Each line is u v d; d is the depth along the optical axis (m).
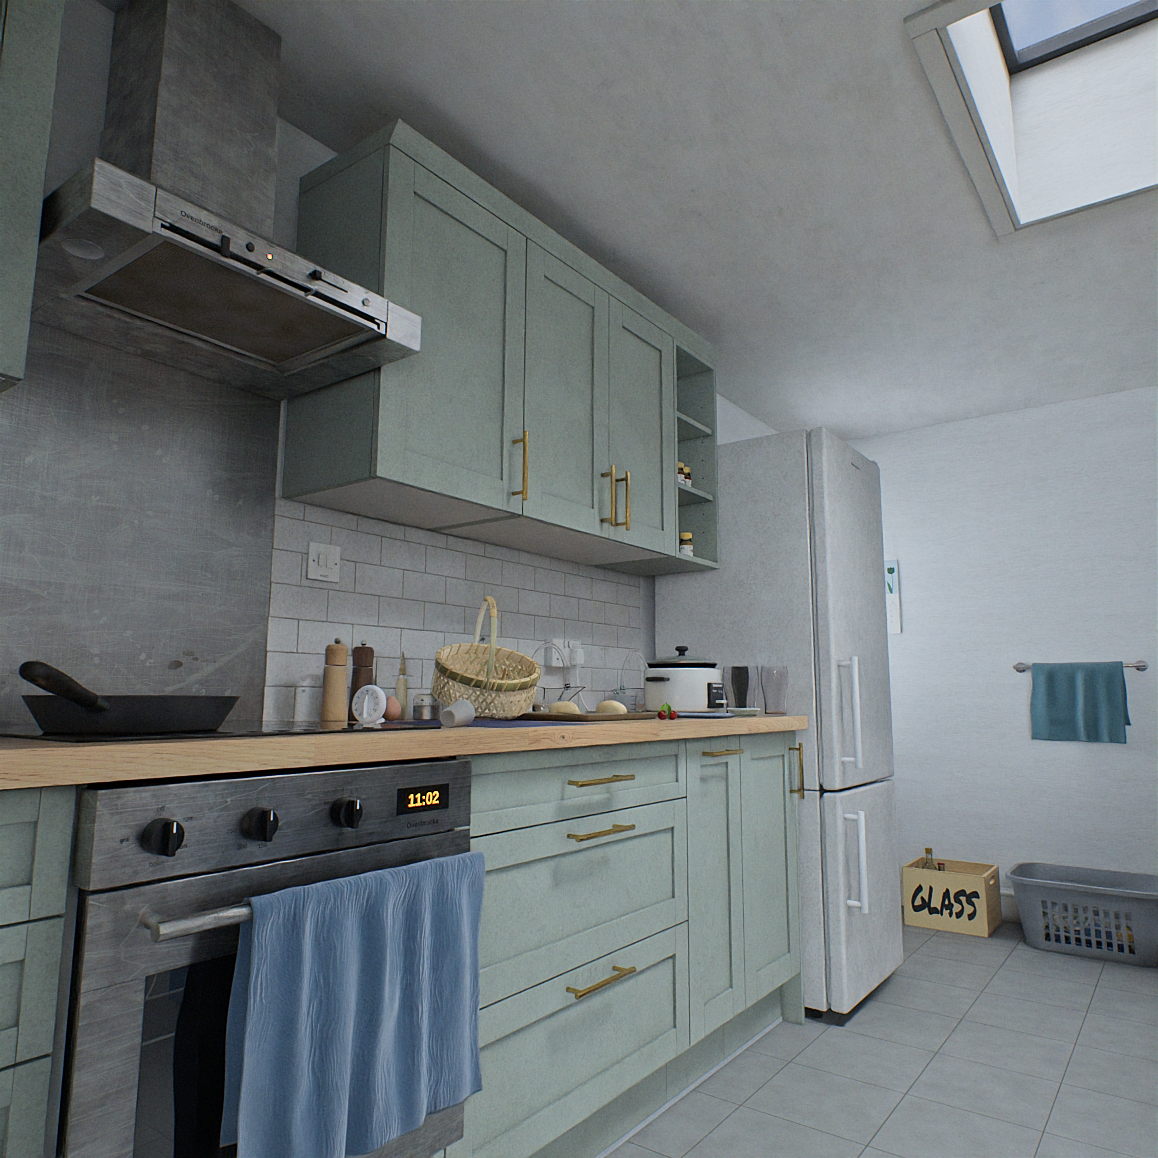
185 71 1.512
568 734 1.611
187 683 1.639
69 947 0.939
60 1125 0.921
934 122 1.941
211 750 1.030
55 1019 0.904
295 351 1.625
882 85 1.824
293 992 1.013
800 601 2.682
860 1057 2.252
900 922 2.923
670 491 2.602
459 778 1.364
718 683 2.488
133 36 1.567
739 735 2.294
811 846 2.567
